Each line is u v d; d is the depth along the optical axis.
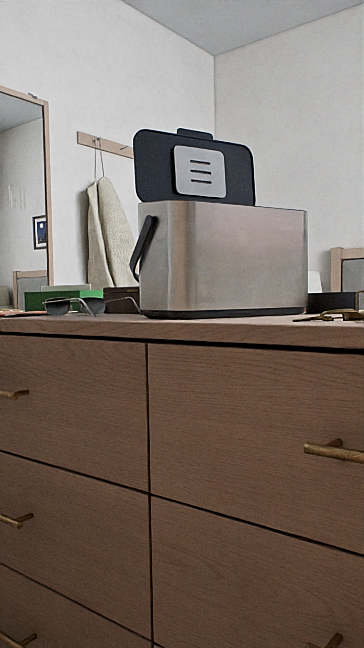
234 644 0.670
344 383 0.564
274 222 0.817
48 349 0.871
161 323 0.712
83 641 0.855
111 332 0.772
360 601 0.565
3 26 2.343
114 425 0.784
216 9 3.008
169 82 3.238
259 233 0.803
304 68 3.204
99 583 0.824
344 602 0.577
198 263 0.750
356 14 2.996
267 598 0.637
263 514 0.634
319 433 0.584
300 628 0.611
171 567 0.729
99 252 2.590
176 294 0.749
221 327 0.652
